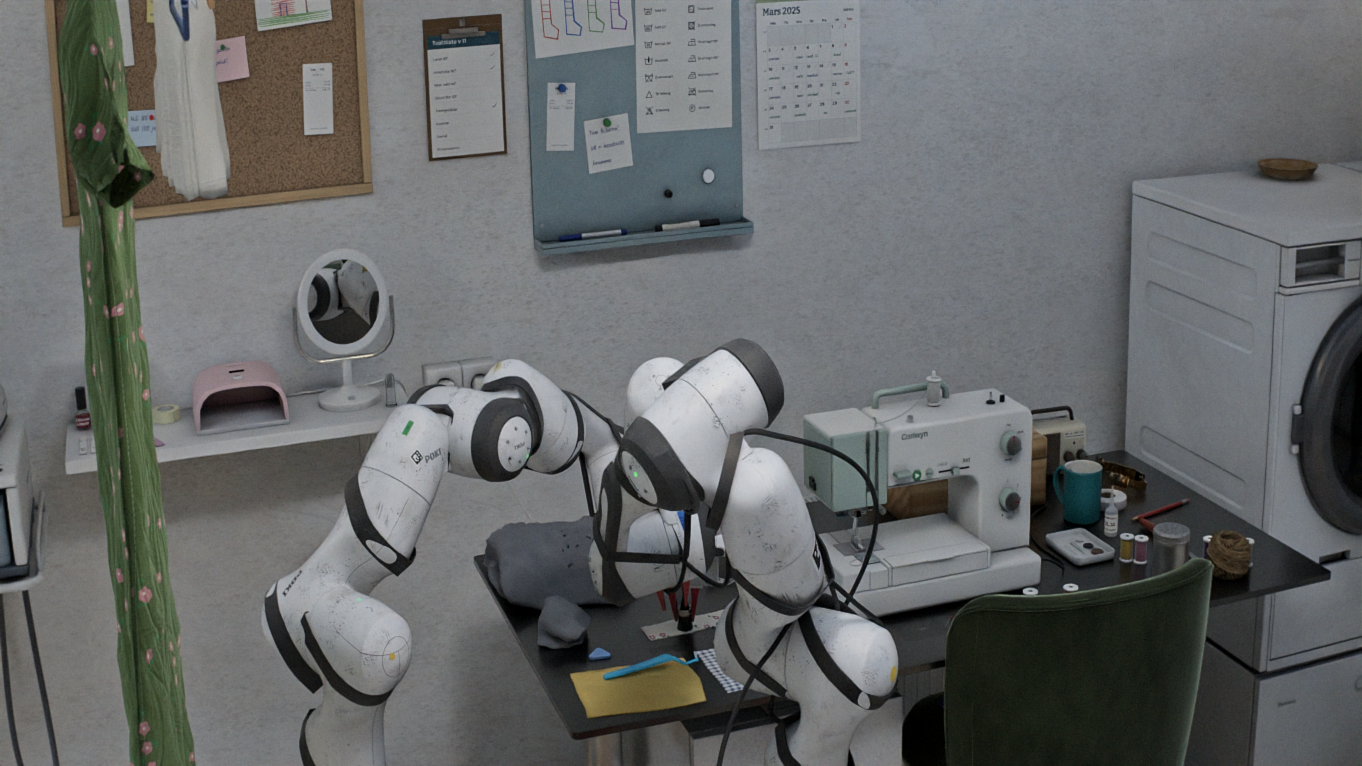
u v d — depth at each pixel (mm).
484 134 3472
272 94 3315
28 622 3285
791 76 3663
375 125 3406
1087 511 3426
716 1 3567
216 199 3318
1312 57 4099
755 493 2047
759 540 2067
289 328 3433
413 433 2389
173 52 2478
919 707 3278
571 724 2733
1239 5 3999
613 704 2790
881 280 3837
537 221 3542
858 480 3031
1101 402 4095
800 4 3636
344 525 2357
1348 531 3635
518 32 3461
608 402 3687
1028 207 3921
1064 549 3280
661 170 3605
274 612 2356
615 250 3622
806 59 3666
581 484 3706
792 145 3696
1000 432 3111
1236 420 3637
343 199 3416
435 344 3538
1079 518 3432
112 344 1703
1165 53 3958
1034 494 3536
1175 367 3846
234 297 3384
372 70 3381
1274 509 3543
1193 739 3895
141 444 1789
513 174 3518
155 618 1753
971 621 2817
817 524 3499
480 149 3476
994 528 3149
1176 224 3787
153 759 1751
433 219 3484
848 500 3033
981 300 3930
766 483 2051
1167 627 2857
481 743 3754
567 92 3505
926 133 3799
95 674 3443
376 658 2260
